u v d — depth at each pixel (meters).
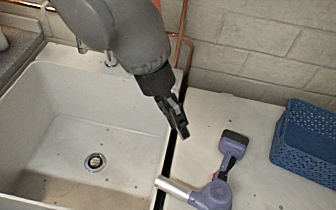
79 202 0.919
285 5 0.726
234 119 0.863
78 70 0.921
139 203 0.941
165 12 0.812
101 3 0.347
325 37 0.778
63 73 0.946
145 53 0.418
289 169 0.757
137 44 0.407
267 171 0.752
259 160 0.772
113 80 0.927
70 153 1.035
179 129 0.492
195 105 0.882
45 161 1.001
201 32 0.844
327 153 0.810
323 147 0.824
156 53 0.427
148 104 0.990
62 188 0.943
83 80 0.955
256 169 0.752
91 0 0.342
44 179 0.956
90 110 1.084
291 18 0.752
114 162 1.033
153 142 1.113
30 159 0.996
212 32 0.836
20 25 0.943
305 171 0.730
